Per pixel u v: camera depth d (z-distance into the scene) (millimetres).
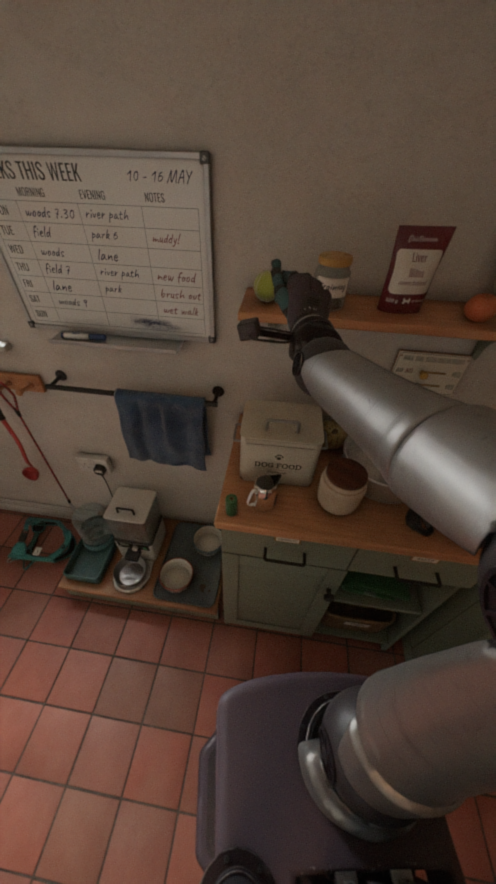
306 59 593
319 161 685
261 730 453
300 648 1446
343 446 962
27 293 975
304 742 426
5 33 626
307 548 907
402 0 535
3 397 1229
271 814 398
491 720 153
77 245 861
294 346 436
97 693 1322
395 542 823
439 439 186
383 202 715
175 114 669
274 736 448
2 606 1553
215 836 395
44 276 932
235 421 1214
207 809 930
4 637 1459
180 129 683
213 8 569
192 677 1365
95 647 1437
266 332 439
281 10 560
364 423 261
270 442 831
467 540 156
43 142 732
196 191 743
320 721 460
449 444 180
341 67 593
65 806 1105
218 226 793
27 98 685
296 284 500
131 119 684
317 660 1414
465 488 161
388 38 563
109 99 668
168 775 1160
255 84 623
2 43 636
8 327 1080
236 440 903
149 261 862
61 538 1805
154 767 1174
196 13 576
